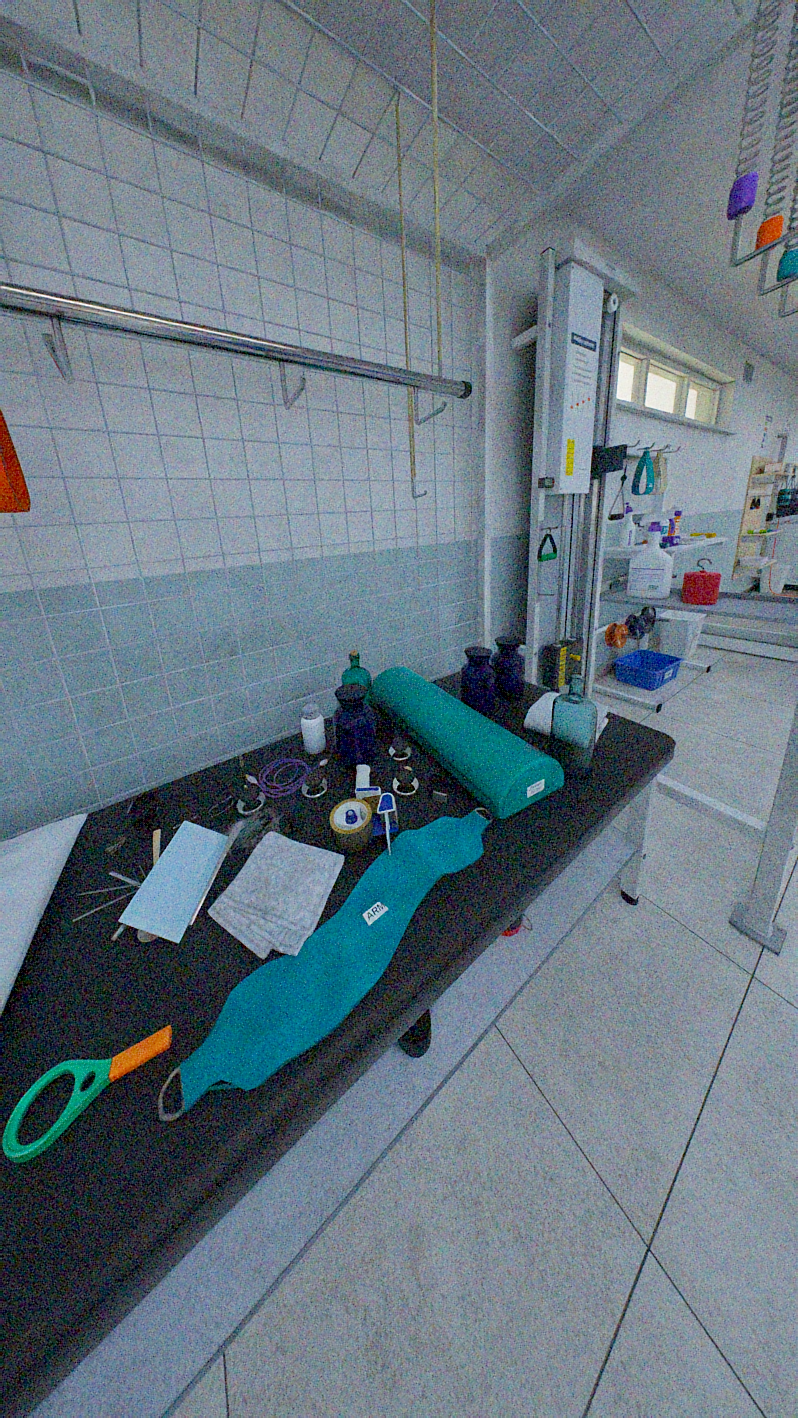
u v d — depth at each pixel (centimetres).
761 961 83.6
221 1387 45.6
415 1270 51.9
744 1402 42.8
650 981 81.6
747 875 103.1
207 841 64.4
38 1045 40.5
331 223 98.1
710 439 276.9
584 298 131.8
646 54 98.5
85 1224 29.5
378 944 47.4
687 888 100.8
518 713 102.3
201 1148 32.8
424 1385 44.9
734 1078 66.9
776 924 89.7
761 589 416.6
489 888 54.0
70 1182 31.5
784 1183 56.2
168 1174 31.6
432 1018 63.7
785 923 90.7
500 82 102.1
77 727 80.0
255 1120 34.2
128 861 63.7
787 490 409.4
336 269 100.9
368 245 104.8
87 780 88.1
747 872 103.9
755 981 80.2
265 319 93.1
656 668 235.8
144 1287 29.0
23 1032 41.8
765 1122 61.9
